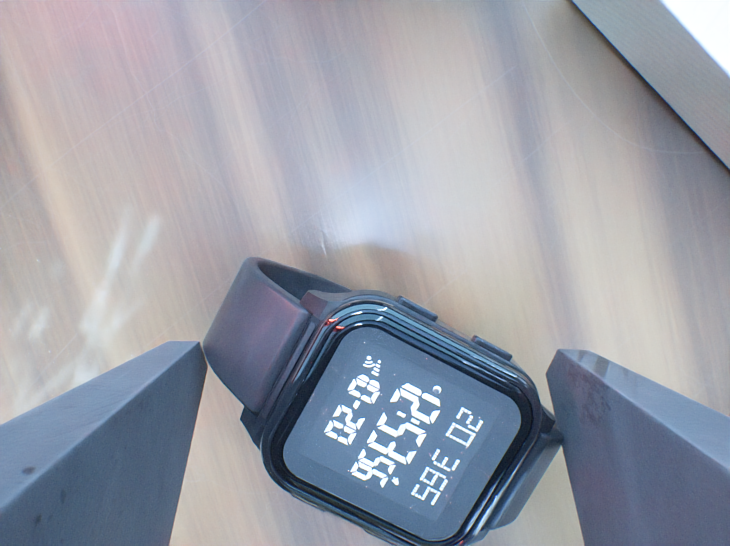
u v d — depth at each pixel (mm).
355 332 102
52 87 152
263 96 153
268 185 156
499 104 153
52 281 160
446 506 107
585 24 150
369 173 155
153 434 94
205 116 153
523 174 155
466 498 107
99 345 162
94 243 158
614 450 94
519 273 159
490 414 105
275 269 134
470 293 160
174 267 159
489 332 162
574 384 112
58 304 161
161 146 155
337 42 151
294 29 150
